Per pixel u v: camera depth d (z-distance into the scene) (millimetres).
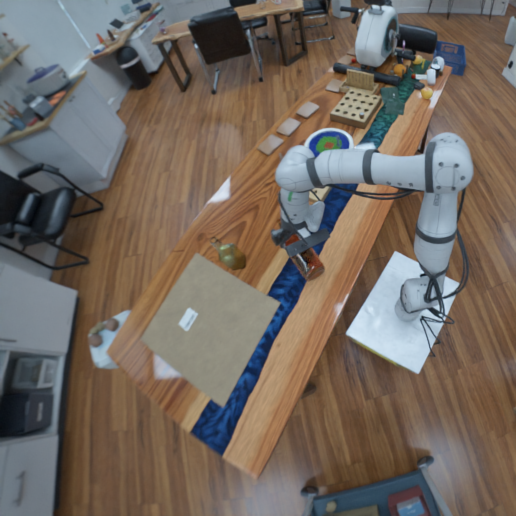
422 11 4352
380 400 1307
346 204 1141
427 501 887
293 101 2730
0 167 1229
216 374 744
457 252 1827
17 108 1384
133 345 762
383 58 1599
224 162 2250
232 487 976
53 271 1563
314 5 3221
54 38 1783
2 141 1221
